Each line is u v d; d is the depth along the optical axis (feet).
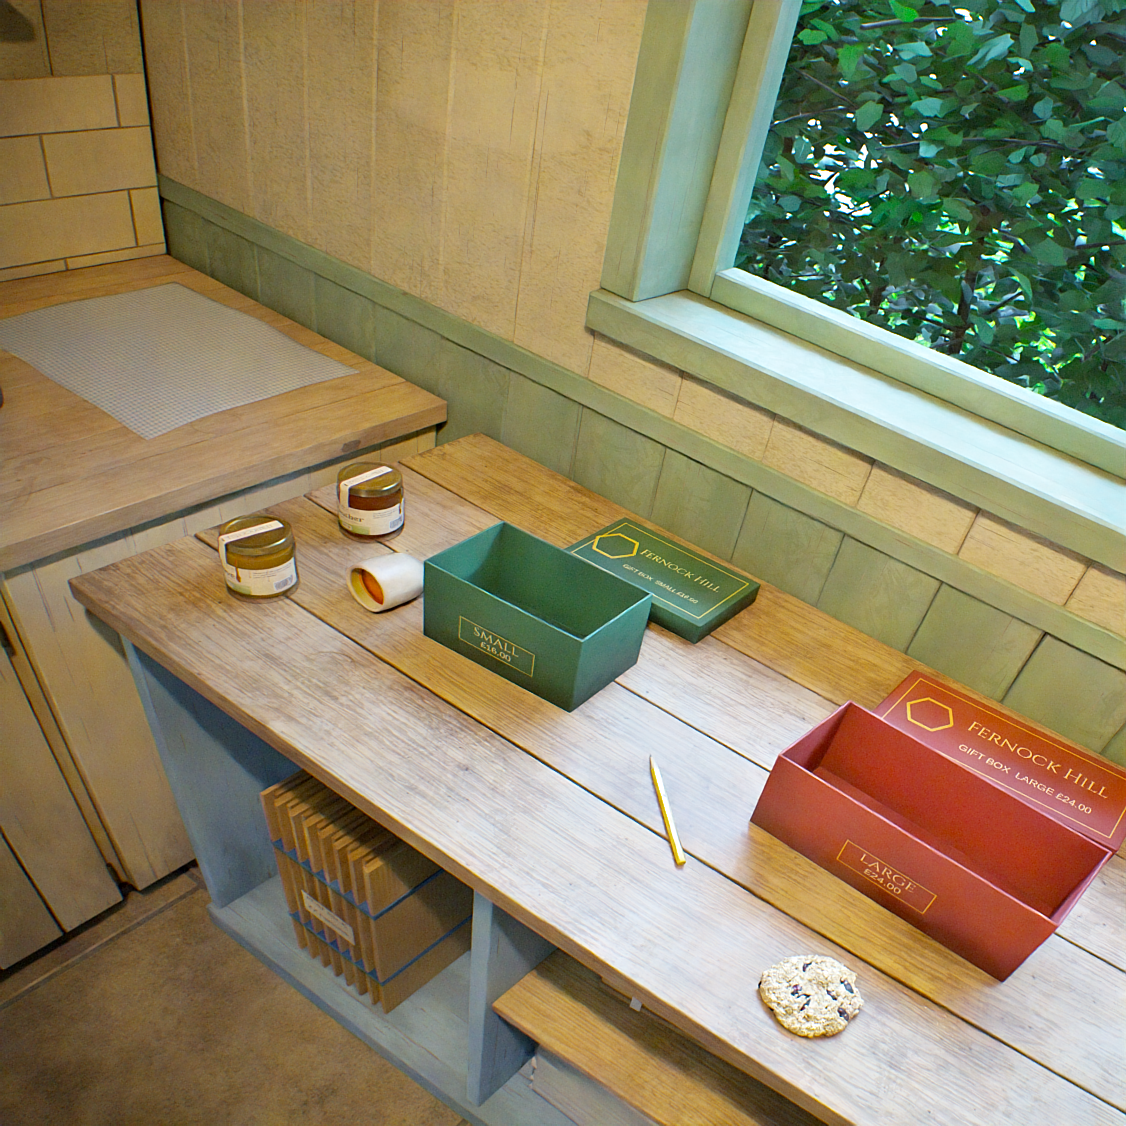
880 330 3.439
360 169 3.809
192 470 3.440
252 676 2.881
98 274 4.412
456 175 3.576
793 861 2.800
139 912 4.688
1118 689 3.299
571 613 3.305
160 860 4.507
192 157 4.301
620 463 3.916
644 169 3.154
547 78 3.170
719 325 3.466
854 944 2.622
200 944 4.640
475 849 2.593
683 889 2.643
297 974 4.468
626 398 3.711
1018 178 5.568
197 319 4.276
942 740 3.198
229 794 4.182
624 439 3.837
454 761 2.810
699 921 2.574
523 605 3.392
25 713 3.418
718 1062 3.432
